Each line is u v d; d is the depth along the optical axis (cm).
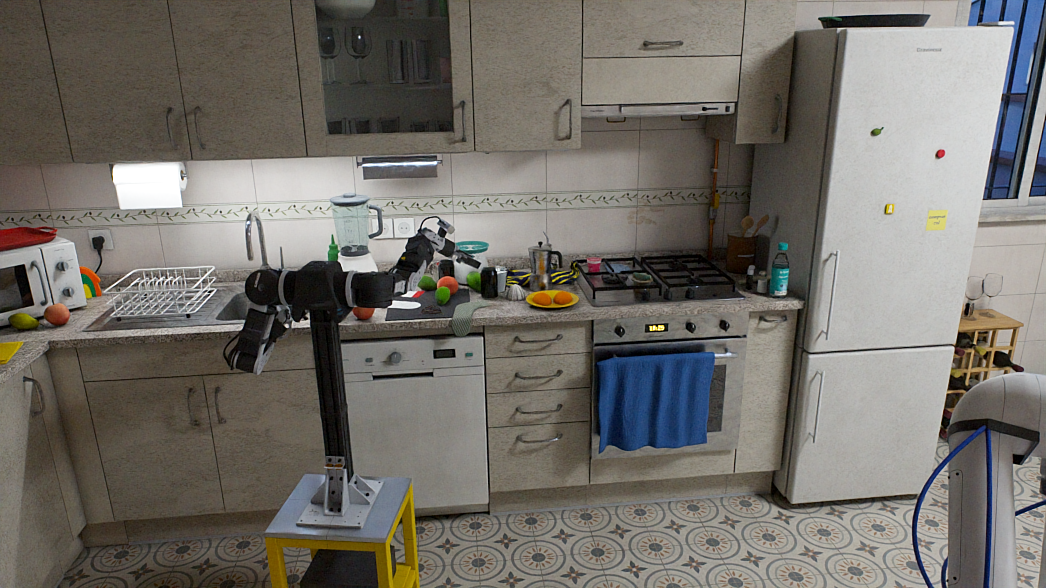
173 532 283.1
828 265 263.0
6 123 248.0
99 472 264.9
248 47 249.2
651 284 291.4
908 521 289.5
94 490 266.9
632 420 272.5
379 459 275.4
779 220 291.9
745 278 299.3
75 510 263.4
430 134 265.2
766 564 266.4
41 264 259.5
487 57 259.1
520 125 267.8
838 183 253.7
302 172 296.2
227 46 248.4
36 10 238.5
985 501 94.7
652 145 309.2
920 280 269.2
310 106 257.5
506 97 264.2
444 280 277.8
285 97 255.6
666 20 262.2
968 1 307.4
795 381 285.0
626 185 313.3
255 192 296.7
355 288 205.1
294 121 258.4
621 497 301.7
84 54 244.2
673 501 304.6
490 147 269.1
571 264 305.5
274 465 272.0
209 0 243.4
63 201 289.2
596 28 260.3
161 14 243.1
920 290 270.5
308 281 198.8
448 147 267.4
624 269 308.0
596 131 304.7
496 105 264.6
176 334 248.2
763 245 307.7
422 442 275.3
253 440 267.9
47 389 249.1
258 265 306.0
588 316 263.4
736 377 280.3
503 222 312.2
